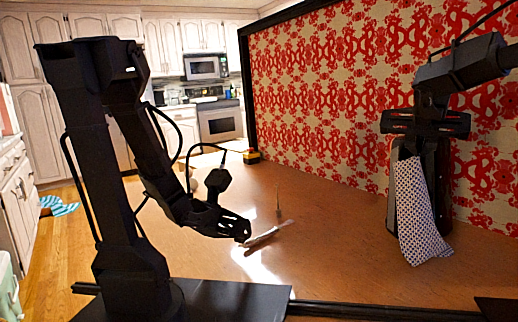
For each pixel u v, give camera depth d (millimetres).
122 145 4472
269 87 1567
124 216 408
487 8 706
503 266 648
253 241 817
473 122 779
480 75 442
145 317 439
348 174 1201
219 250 821
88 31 4216
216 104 5234
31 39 3923
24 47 3901
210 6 5230
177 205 555
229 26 5509
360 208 996
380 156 1052
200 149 5297
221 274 715
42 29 3964
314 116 1310
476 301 525
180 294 483
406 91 922
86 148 377
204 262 771
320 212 995
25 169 2762
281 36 1400
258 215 1016
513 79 690
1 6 3751
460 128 556
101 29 4294
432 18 816
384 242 785
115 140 4416
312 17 1205
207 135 5226
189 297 603
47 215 3351
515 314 489
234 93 6110
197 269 744
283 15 1307
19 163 2681
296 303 569
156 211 1129
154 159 494
